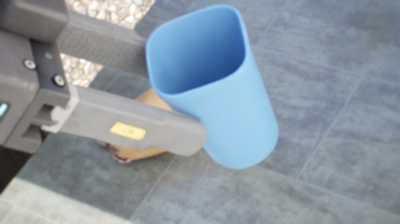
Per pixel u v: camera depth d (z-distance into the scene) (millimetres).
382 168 858
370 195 846
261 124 702
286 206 867
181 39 706
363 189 852
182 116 666
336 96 922
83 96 622
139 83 1014
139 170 944
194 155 934
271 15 1011
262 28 1005
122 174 948
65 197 954
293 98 937
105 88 1025
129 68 710
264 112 700
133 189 933
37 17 603
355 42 954
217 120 682
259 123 699
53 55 616
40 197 964
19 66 589
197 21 698
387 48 937
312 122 913
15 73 583
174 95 657
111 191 940
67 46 684
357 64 937
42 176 980
